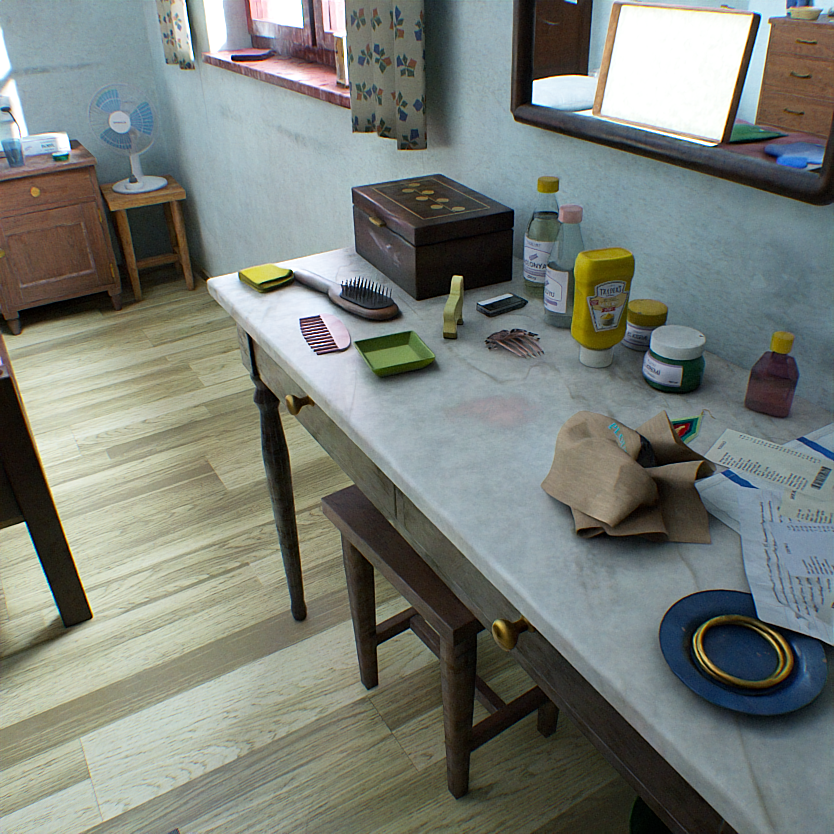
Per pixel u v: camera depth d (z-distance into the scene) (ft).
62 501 6.679
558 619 2.089
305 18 6.728
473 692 3.851
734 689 1.855
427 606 3.536
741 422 2.885
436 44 4.536
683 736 1.769
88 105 9.951
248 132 7.703
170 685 4.992
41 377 8.612
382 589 5.693
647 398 3.050
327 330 3.623
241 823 4.185
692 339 3.035
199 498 6.671
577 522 2.360
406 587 3.661
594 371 3.245
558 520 2.439
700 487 2.555
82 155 9.182
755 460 2.669
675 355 2.999
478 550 2.343
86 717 4.787
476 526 2.425
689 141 3.116
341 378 3.251
